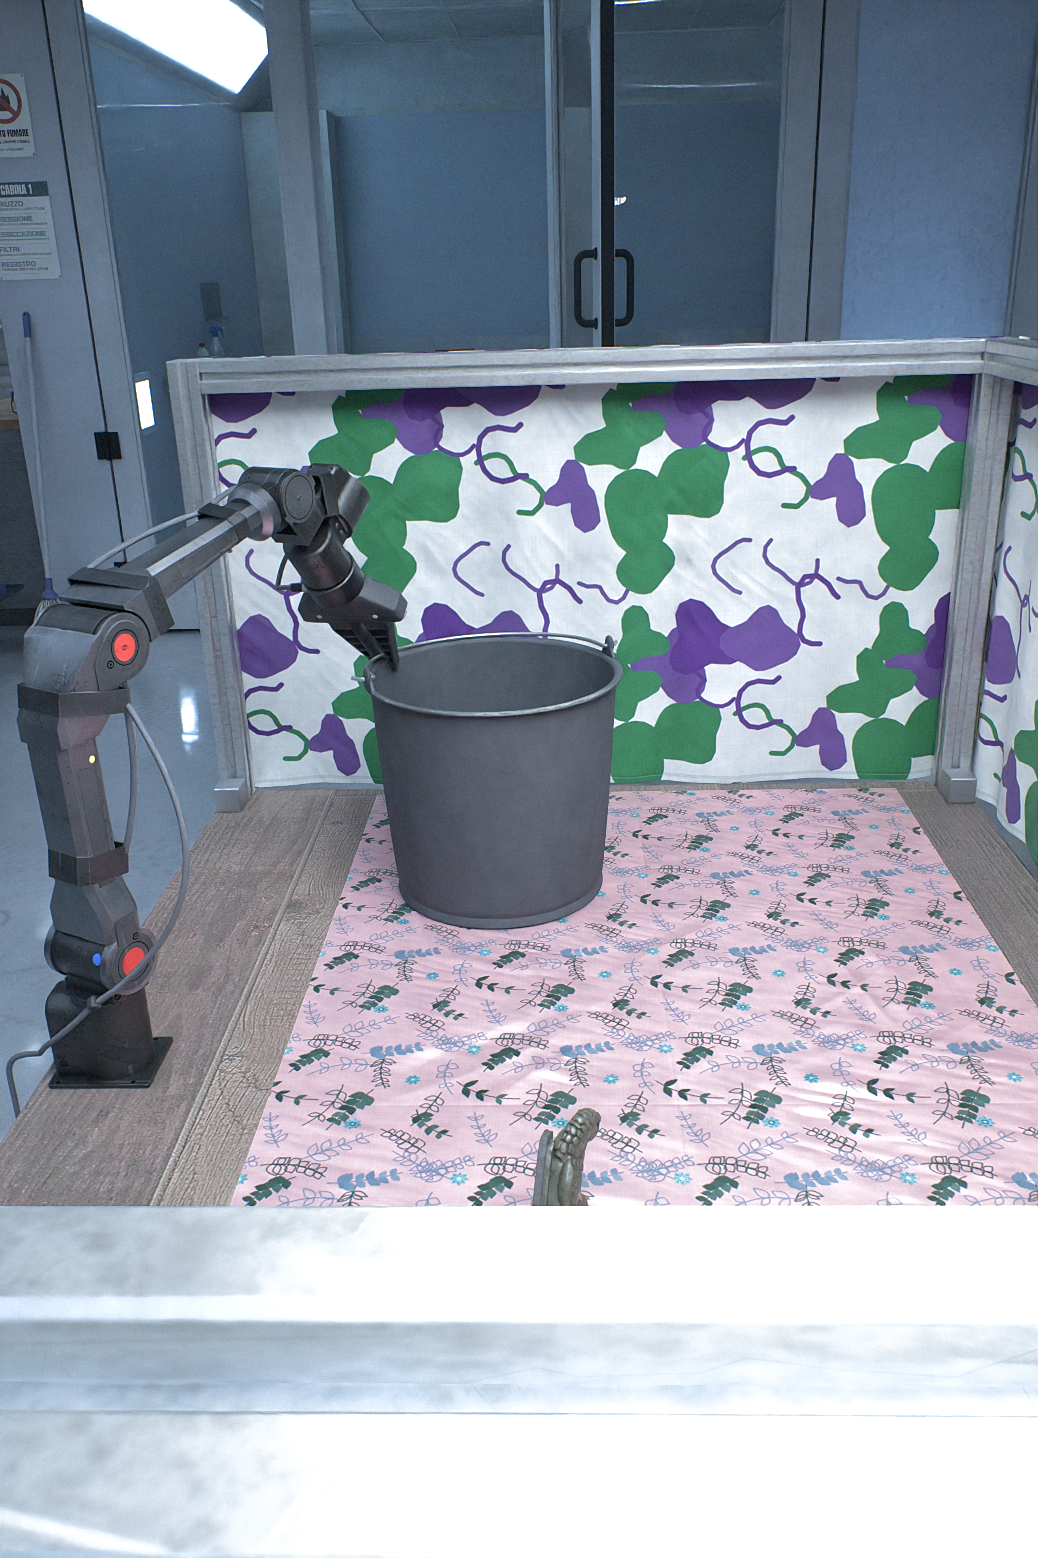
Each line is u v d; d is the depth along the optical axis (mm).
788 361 1533
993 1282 115
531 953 1348
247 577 1701
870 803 1699
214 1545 93
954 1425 101
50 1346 116
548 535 1666
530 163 8656
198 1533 94
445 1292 115
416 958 1345
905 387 1578
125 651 1046
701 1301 114
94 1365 117
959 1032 1188
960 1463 97
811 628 1707
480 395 1607
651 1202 983
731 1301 114
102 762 3950
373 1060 1172
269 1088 1137
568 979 1297
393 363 1540
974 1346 113
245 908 1466
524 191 8726
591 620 1712
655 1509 94
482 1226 123
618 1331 114
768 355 1523
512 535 1663
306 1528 94
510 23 7914
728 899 1451
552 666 1533
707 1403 114
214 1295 116
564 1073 1144
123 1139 1075
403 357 1537
